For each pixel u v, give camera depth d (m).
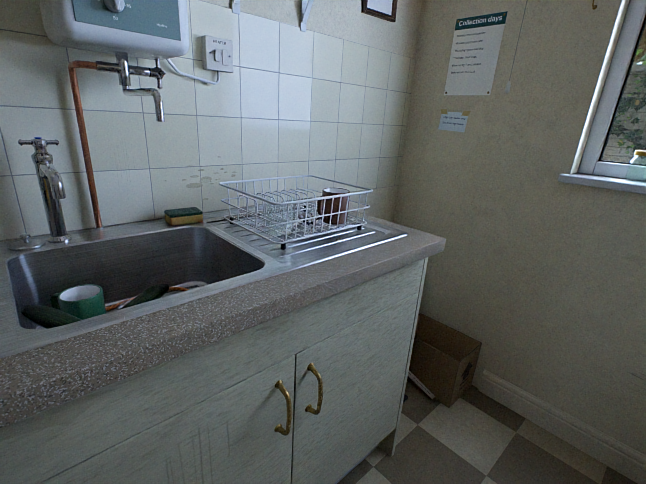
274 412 0.793
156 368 0.558
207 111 1.063
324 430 0.964
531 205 1.410
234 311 0.591
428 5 1.557
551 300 1.424
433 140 1.664
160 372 0.565
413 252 0.930
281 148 1.284
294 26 1.177
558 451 1.429
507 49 1.365
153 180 1.016
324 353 0.858
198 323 0.552
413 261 0.944
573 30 1.208
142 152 0.975
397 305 1.038
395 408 1.251
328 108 1.380
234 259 0.897
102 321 0.535
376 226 1.106
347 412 1.022
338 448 1.049
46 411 0.466
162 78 0.867
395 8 1.455
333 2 1.260
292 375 0.798
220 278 0.970
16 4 0.731
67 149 0.860
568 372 1.430
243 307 0.605
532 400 1.548
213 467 0.711
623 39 1.189
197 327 0.542
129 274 0.923
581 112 1.235
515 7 1.319
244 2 1.049
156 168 1.012
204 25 0.988
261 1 1.083
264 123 1.207
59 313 0.665
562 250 1.361
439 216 1.719
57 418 0.478
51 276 0.808
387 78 1.558
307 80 1.275
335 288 0.747
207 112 1.064
